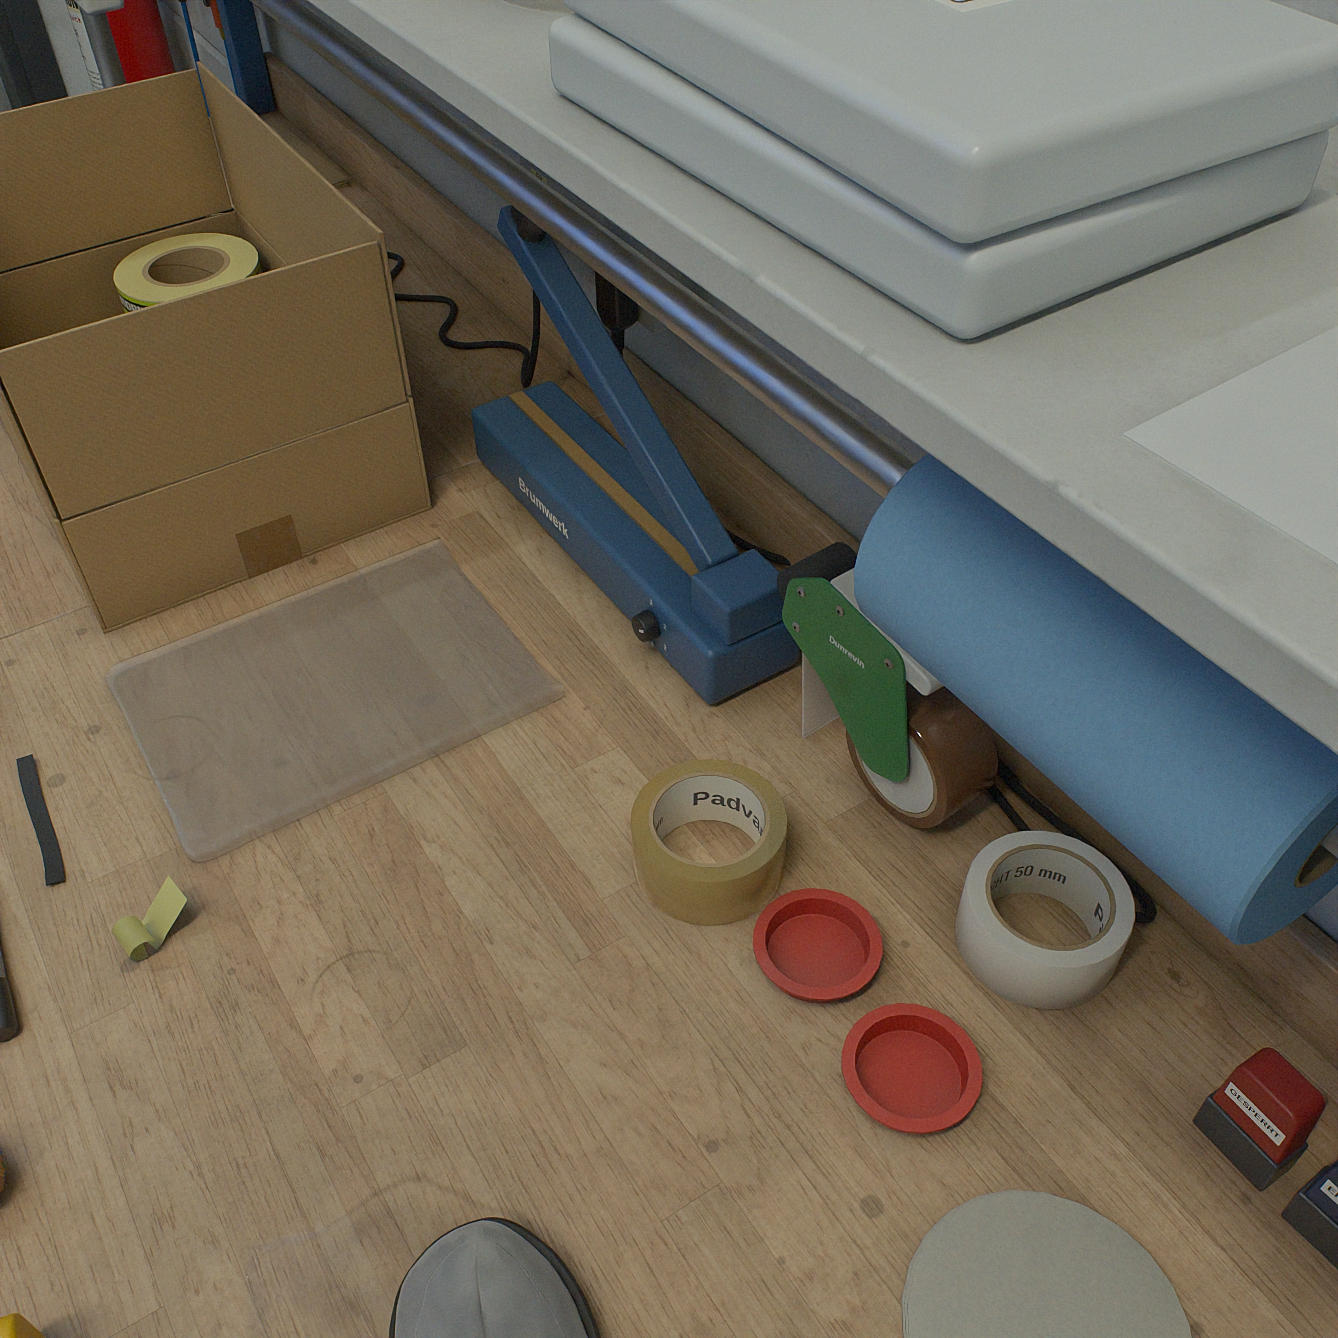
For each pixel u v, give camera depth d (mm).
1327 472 380
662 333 1185
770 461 1111
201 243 1335
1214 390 412
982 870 828
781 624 982
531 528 1163
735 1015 812
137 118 1259
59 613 1089
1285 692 337
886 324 445
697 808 913
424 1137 757
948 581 533
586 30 558
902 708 839
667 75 520
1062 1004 807
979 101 408
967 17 463
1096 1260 696
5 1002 808
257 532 1094
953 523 537
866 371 437
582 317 1013
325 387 1046
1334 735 328
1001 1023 806
